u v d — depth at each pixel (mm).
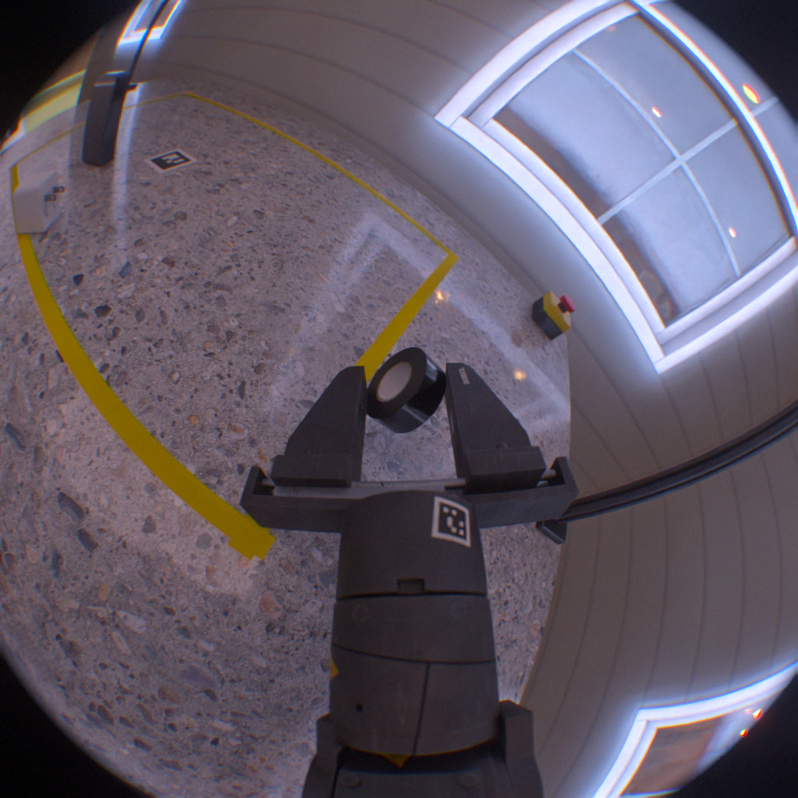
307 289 273
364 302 309
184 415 168
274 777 62
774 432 114
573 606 822
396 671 58
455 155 535
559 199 548
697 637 335
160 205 202
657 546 704
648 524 796
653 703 272
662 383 681
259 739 84
